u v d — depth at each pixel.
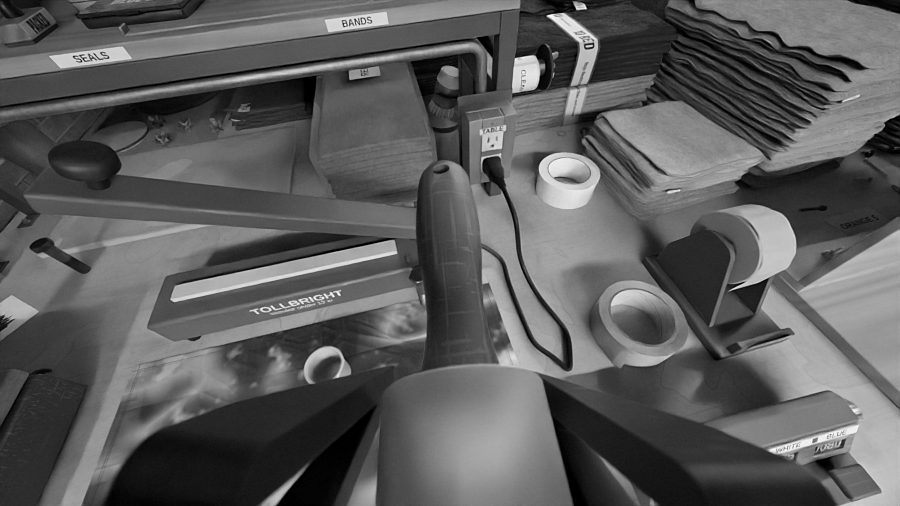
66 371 0.457
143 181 0.330
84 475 0.379
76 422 0.415
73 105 0.366
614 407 0.078
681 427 0.065
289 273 0.460
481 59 0.435
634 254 0.538
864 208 0.577
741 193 0.615
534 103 0.715
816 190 0.611
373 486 0.359
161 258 0.579
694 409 0.393
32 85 0.341
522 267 0.496
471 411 0.077
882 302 0.448
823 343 0.435
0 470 0.331
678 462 0.051
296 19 0.353
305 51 0.376
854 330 0.426
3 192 0.617
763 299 0.433
